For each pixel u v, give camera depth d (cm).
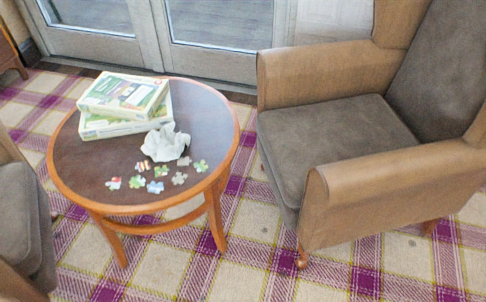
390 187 92.6
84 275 135.9
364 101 137.7
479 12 100.3
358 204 99.2
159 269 137.5
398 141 122.3
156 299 129.5
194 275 135.8
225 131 115.1
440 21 113.5
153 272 136.6
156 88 116.3
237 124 117.3
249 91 213.9
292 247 143.5
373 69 136.4
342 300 128.8
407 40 131.3
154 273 136.4
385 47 132.9
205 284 133.3
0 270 83.3
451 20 109.1
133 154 108.5
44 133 190.3
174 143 108.9
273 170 121.3
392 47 133.3
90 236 147.4
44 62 238.9
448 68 111.1
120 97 113.1
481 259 139.0
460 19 106.1
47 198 131.4
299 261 136.0
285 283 133.4
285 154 119.2
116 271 136.9
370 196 93.1
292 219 118.2
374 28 131.6
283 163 116.8
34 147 183.1
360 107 134.6
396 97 138.5
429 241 144.7
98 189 99.4
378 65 135.5
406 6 120.9
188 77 223.6
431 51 117.7
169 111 114.8
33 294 97.1
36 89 217.2
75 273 136.4
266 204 157.9
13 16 216.5
